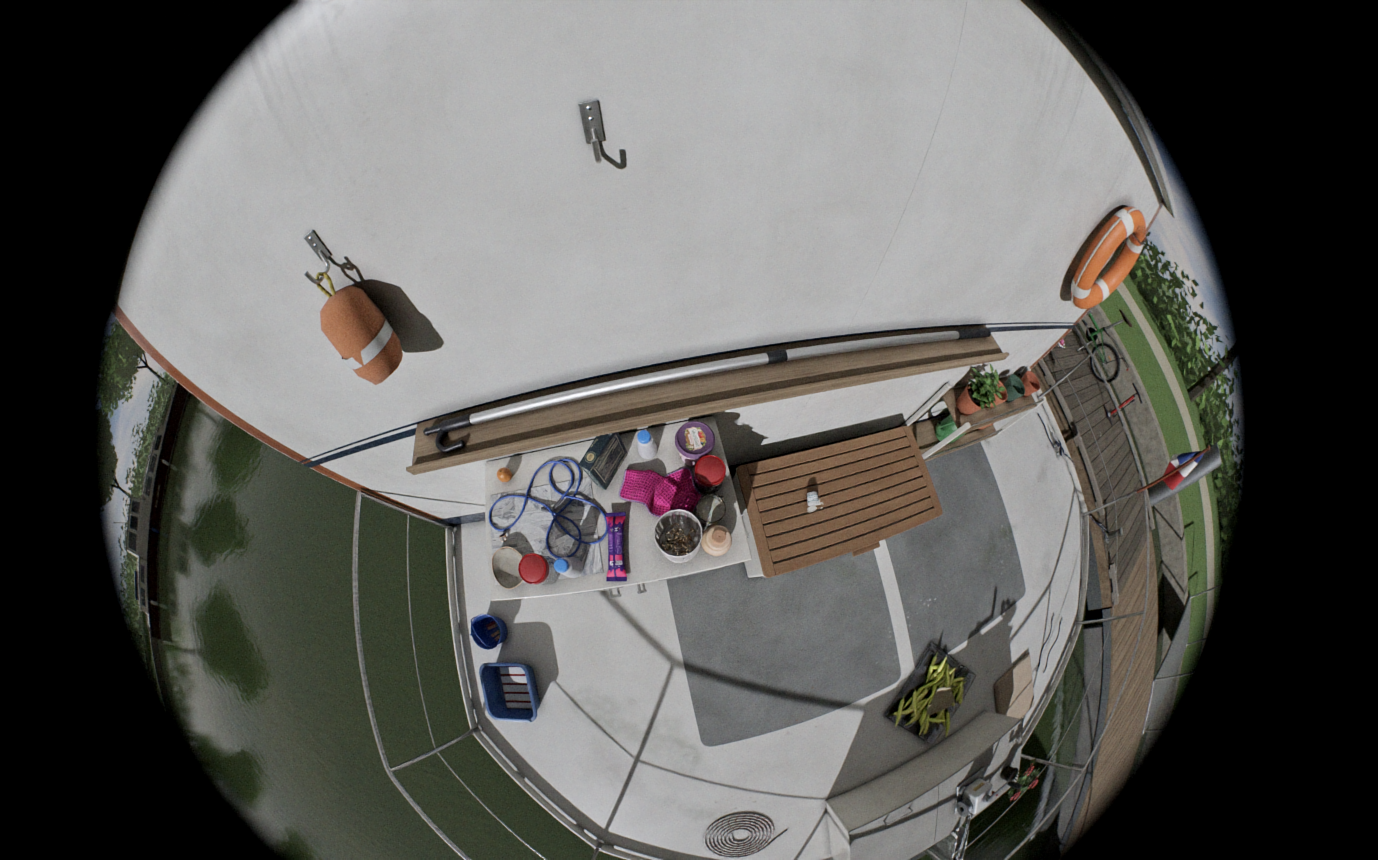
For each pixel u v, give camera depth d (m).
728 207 0.462
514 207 0.389
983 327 0.850
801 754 1.143
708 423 1.098
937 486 1.671
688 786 1.110
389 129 0.209
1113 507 1.327
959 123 0.269
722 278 0.603
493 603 1.547
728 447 1.415
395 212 0.318
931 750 0.985
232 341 0.295
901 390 1.241
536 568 0.820
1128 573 0.994
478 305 0.530
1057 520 1.438
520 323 0.599
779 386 0.773
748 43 0.219
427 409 0.753
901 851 0.503
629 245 0.501
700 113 0.315
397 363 0.481
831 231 0.520
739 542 0.938
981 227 0.481
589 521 0.983
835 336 0.829
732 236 0.516
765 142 0.360
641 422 0.741
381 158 0.238
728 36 0.211
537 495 1.022
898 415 1.521
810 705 1.261
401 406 0.710
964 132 0.282
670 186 0.416
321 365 0.492
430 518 1.523
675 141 0.350
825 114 0.312
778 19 0.182
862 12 0.144
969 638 1.264
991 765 0.628
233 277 0.207
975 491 1.628
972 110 0.234
